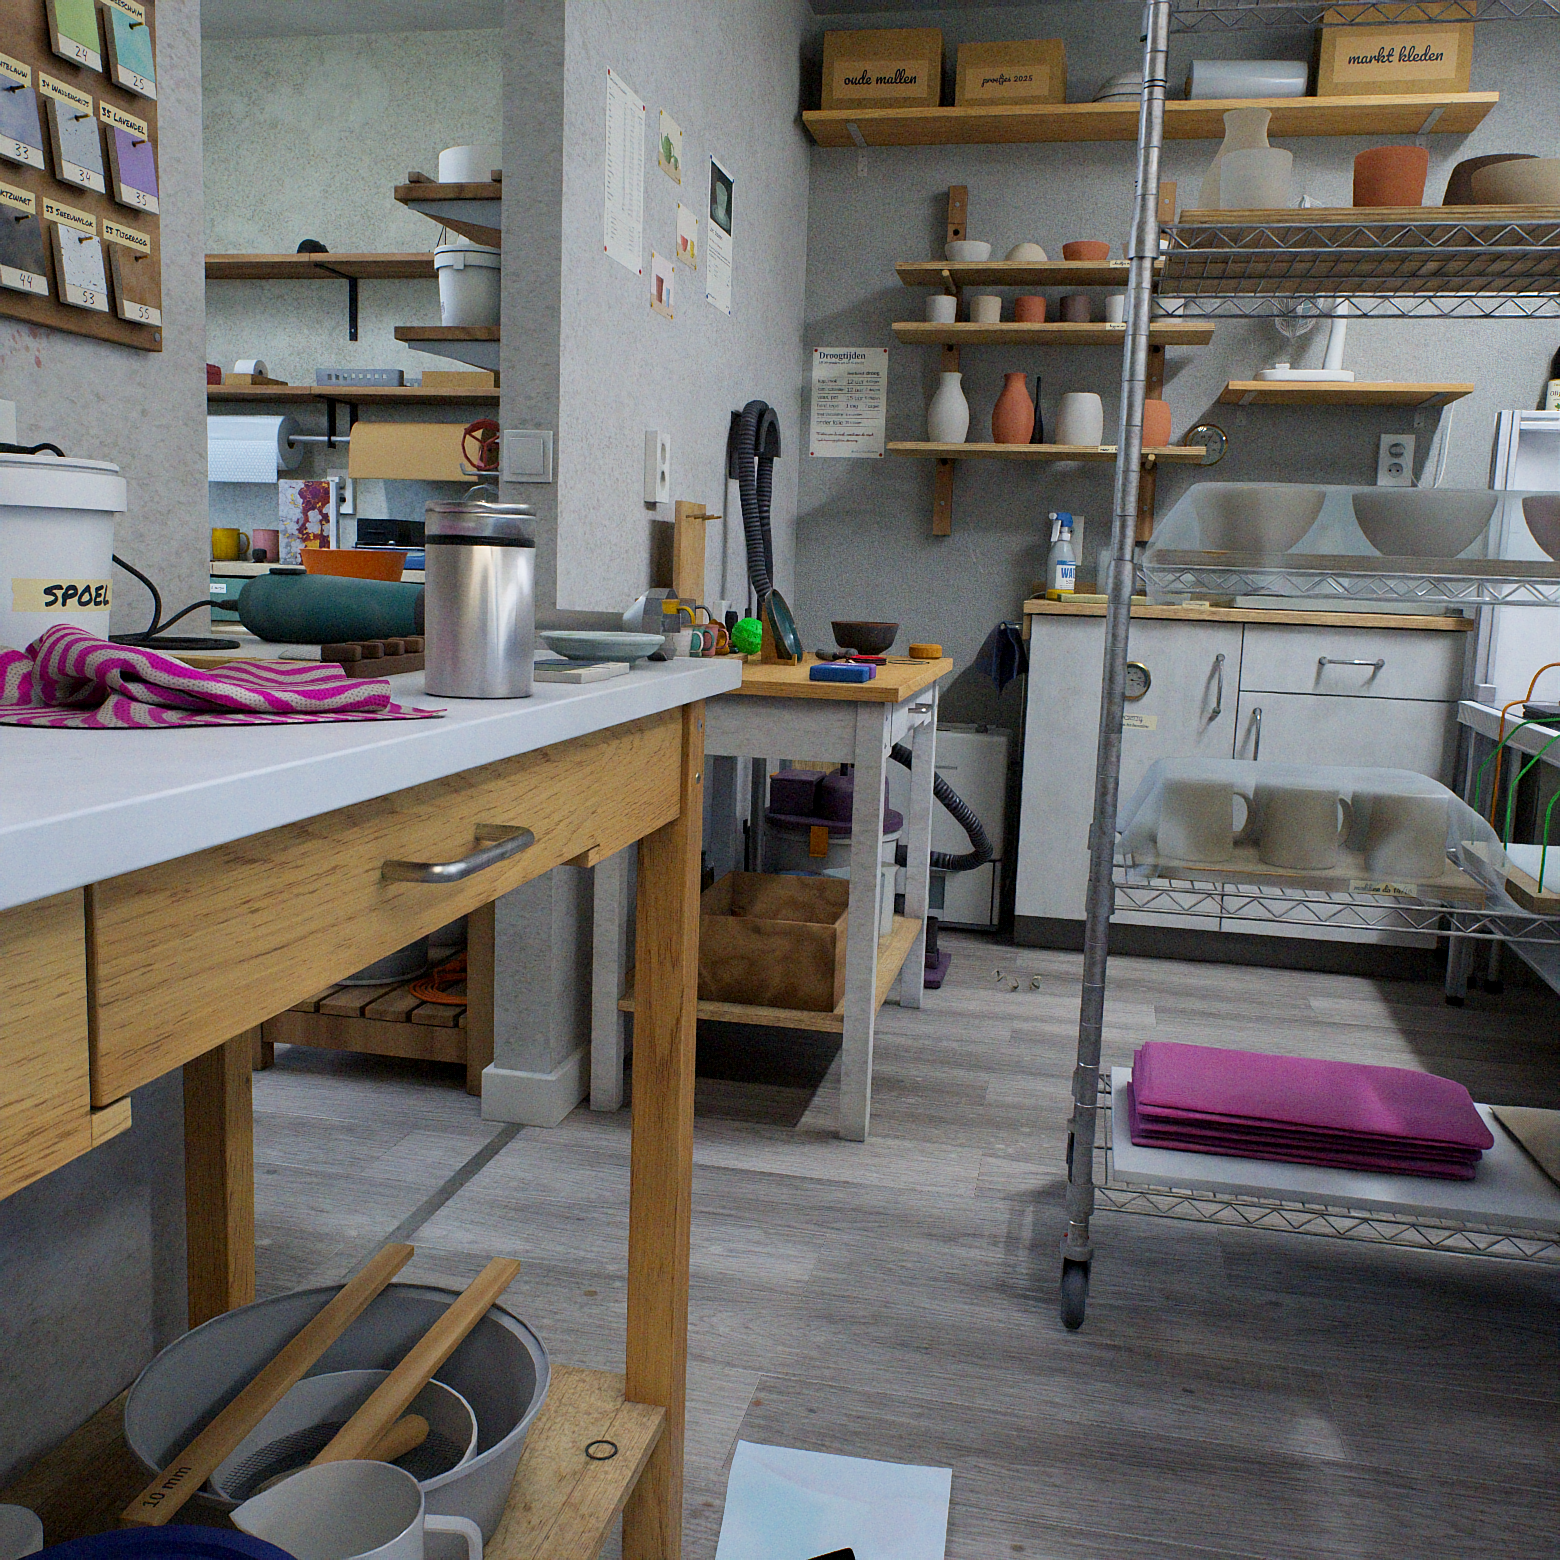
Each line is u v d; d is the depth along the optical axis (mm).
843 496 4141
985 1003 3278
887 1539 1417
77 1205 1303
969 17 3910
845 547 4159
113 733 632
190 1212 1388
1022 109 3675
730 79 3190
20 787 485
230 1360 1210
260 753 587
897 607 4150
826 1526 1415
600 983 2519
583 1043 2635
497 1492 1093
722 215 3193
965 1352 1805
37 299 1164
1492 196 1673
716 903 2771
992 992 3366
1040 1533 1469
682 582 2838
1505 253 1722
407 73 4248
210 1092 1367
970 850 3871
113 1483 1176
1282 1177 1827
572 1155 2359
